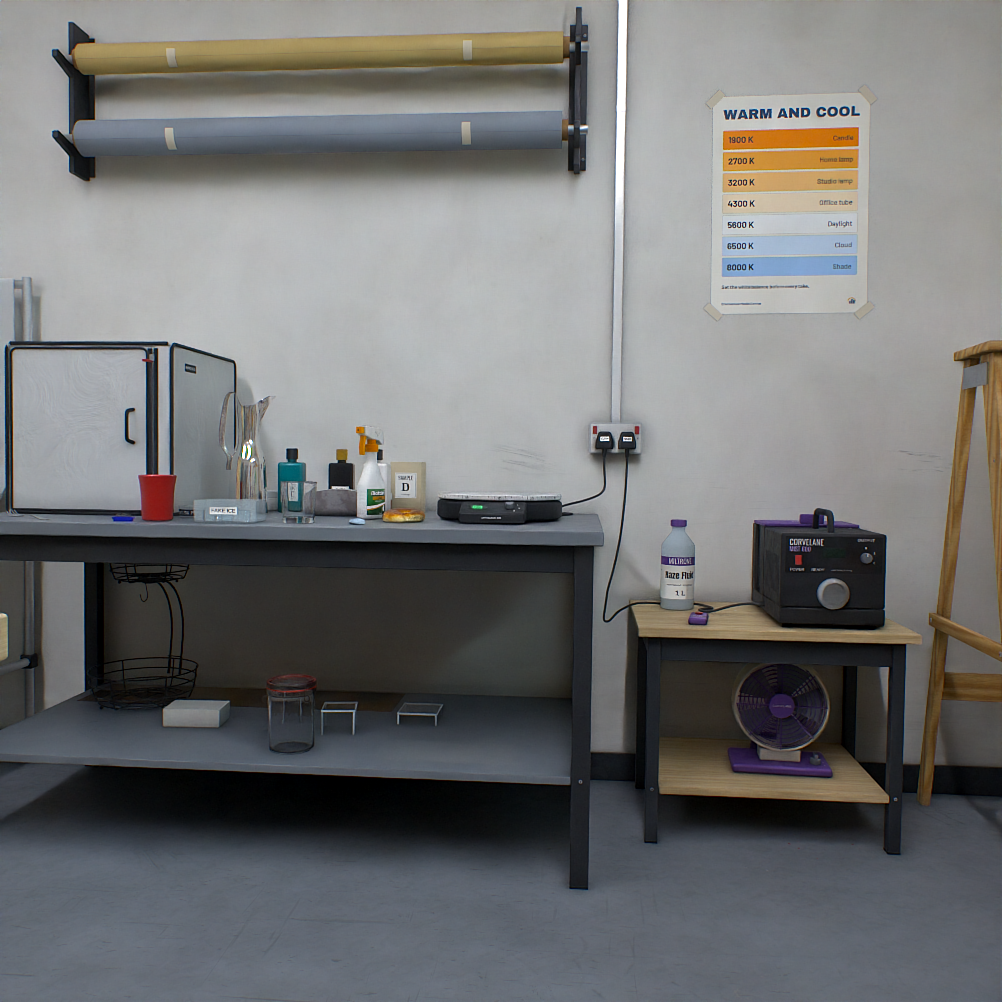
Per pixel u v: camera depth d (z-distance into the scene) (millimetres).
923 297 2589
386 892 1984
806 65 2594
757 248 2622
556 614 2709
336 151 2614
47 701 2853
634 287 2656
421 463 2615
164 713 2336
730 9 2606
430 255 2703
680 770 2365
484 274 2692
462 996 1601
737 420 2645
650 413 2665
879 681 2637
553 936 1808
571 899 1962
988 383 2127
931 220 2580
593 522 2278
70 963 1690
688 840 2279
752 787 2246
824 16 2585
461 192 2689
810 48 2591
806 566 2217
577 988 1630
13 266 2813
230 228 2751
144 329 2785
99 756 2100
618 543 2599
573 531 1965
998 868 2141
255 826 2332
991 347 2080
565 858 2166
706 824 2382
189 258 2765
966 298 2580
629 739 2704
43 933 1795
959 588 2609
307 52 2574
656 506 2673
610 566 2691
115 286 2788
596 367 2674
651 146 2638
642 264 2652
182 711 2335
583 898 1968
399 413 2728
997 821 2427
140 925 1831
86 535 2055
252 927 1828
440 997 1597
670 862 2151
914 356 2597
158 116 2758
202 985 1624
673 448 2663
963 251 2576
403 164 2700
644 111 2636
